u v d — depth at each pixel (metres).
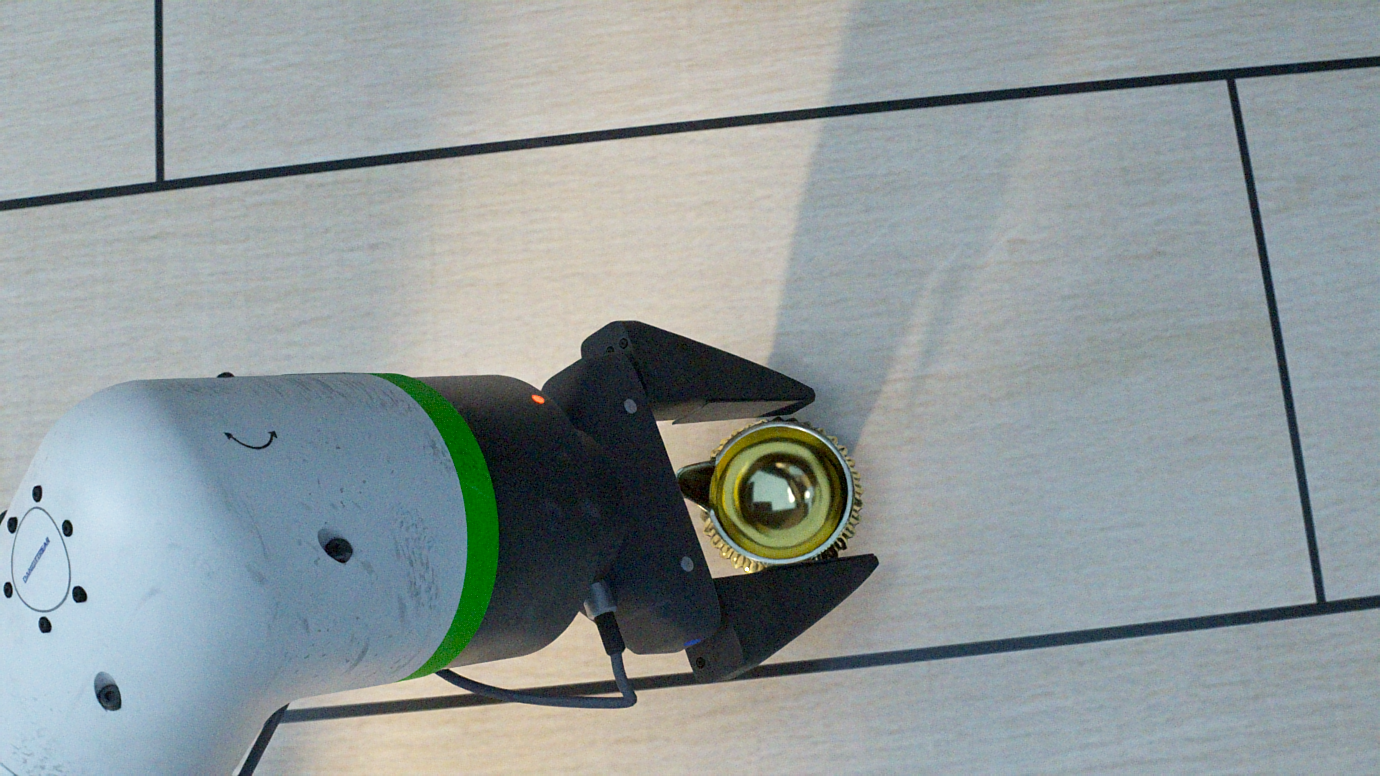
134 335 0.997
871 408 0.972
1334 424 0.961
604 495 0.795
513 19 1.032
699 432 0.973
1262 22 1.015
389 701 0.946
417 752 0.939
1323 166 0.994
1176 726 0.927
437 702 0.945
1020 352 0.976
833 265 0.991
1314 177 0.993
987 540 0.954
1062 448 0.963
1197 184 0.994
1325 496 0.952
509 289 0.995
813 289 0.988
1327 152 0.996
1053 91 1.010
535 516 0.739
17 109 1.032
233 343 0.994
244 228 1.009
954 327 0.981
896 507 0.959
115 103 1.030
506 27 1.031
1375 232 0.984
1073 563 0.949
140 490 0.632
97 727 0.660
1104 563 0.948
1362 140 0.997
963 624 0.944
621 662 0.806
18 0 1.048
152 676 0.650
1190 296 0.980
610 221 1.002
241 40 1.036
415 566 0.696
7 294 1.006
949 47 1.018
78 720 0.659
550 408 0.770
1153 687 0.933
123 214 1.014
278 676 0.674
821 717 0.936
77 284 1.005
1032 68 1.014
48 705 0.660
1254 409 0.964
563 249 0.999
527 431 0.752
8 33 1.043
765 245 0.995
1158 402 0.967
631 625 0.824
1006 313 0.981
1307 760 0.921
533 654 0.949
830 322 0.984
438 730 0.941
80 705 0.657
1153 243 0.988
